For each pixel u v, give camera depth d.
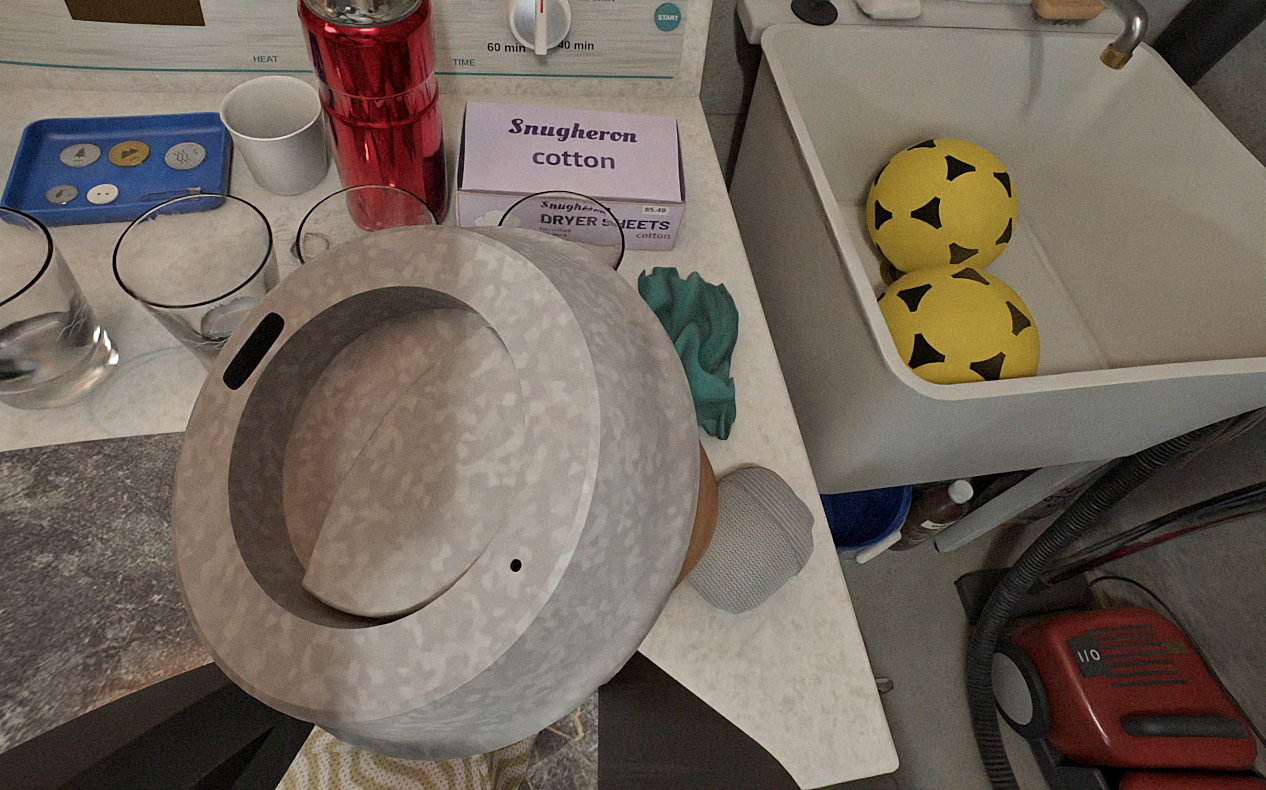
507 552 0.086
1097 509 1.114
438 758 0.097
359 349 0.113
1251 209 0.879
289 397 0.110
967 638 1.341
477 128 0.550
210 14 0.574
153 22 0.568
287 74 0.611
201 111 0.594
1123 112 1.034
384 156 0.474
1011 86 1.037
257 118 0.554
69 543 0.402
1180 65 1.109
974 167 0.967
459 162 0.533
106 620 0.385
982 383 0.632
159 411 0.449
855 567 1.386
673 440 0.102
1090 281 1.088
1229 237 0.900
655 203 0.536
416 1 0.415
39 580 0.392
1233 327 0.897
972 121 1.078
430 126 0.481
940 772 1.211
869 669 0.428
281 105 0.558
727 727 0.083
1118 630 1.193
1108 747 1.105
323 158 0.559
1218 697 1.168
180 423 0.447
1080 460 0.968
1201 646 1.252
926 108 1.041
